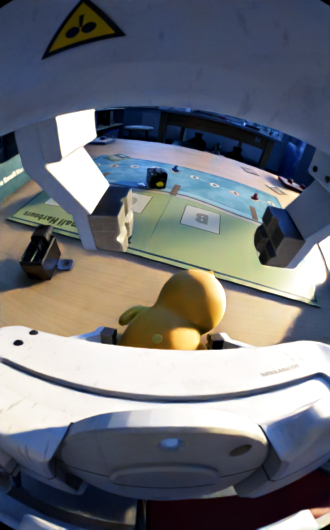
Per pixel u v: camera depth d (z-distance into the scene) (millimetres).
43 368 54
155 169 330
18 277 182
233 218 322
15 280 178
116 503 187
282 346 85
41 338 77
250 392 53
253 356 78
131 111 3170
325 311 207
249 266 243
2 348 56
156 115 3152
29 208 274
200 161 558
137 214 288
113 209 50
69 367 60
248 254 260
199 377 63
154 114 3134
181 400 52
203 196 363
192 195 359
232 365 71
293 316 197
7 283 173
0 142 880
